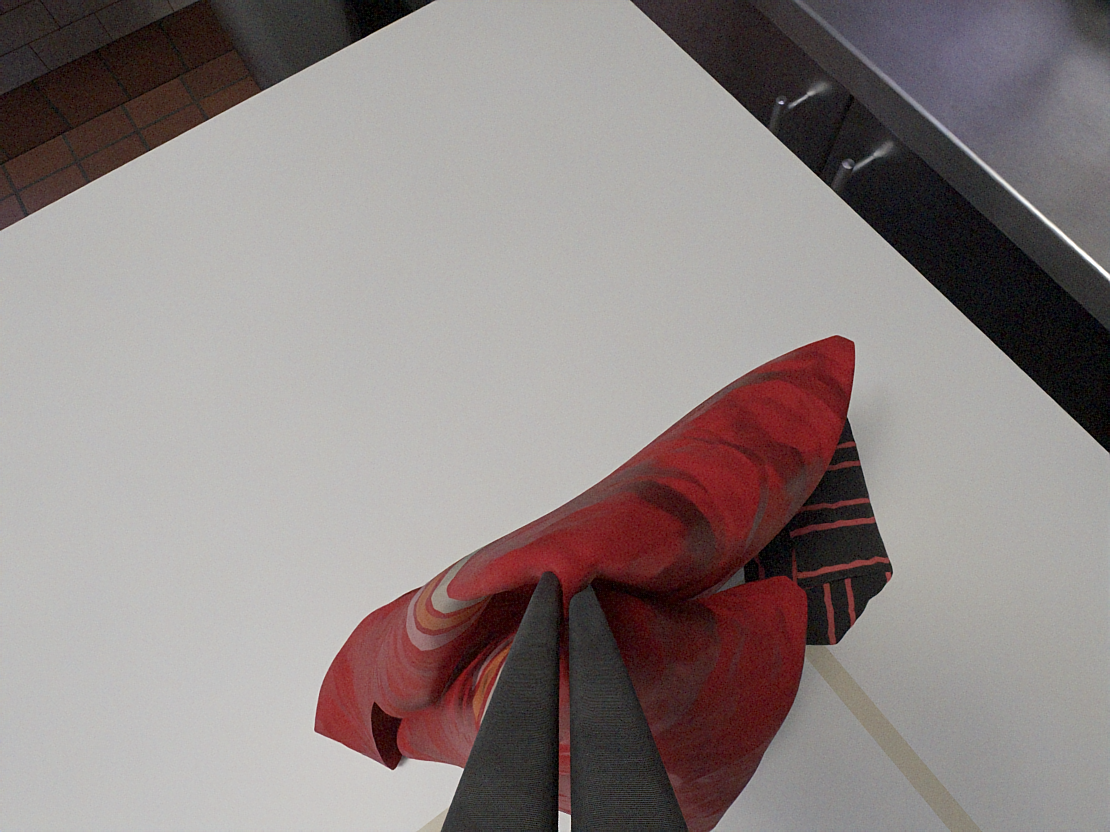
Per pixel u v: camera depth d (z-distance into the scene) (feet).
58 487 1.748
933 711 1.521
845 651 1.569
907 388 1.782
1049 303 2.086
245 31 4.390
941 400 1.768
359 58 2.213
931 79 2.053
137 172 2.081
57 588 1.661
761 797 1.473
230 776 1.512
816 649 1.571
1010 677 1.541
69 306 1.928
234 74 6.064
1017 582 1.610
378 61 2.207
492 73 2.178
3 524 1.718
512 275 1.925
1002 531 1.651
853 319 1.853
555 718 0.433
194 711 1.559
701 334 1.849
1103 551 1.629
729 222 1.967
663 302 1.885
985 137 1.976
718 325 1.857
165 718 1.555
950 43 2.099
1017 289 2.155
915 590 1.610
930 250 2.364
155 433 1.791
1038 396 1.766
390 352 1.854
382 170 2.059
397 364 1.841
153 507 1.724
